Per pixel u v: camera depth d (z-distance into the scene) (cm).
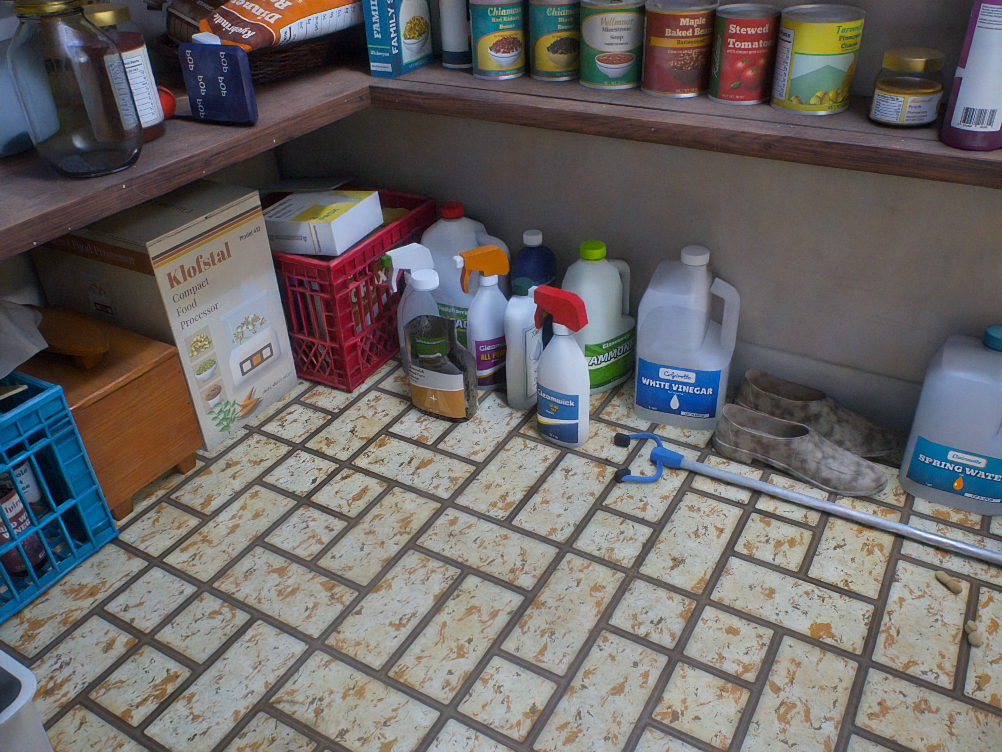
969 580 112.1
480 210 163.4
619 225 149.2
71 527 126.2
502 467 135.9
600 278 139.7
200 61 113.9
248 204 136.4
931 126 105.6
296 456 140.5
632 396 151.1
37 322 122.8
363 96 134.4
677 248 145.6
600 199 148.6
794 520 122.9
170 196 136.5
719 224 139.4
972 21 92.6
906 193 122.2
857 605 109.3
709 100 119.4
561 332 129.1
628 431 142.5
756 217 135.6
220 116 117.6
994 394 112.9
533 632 107.8
